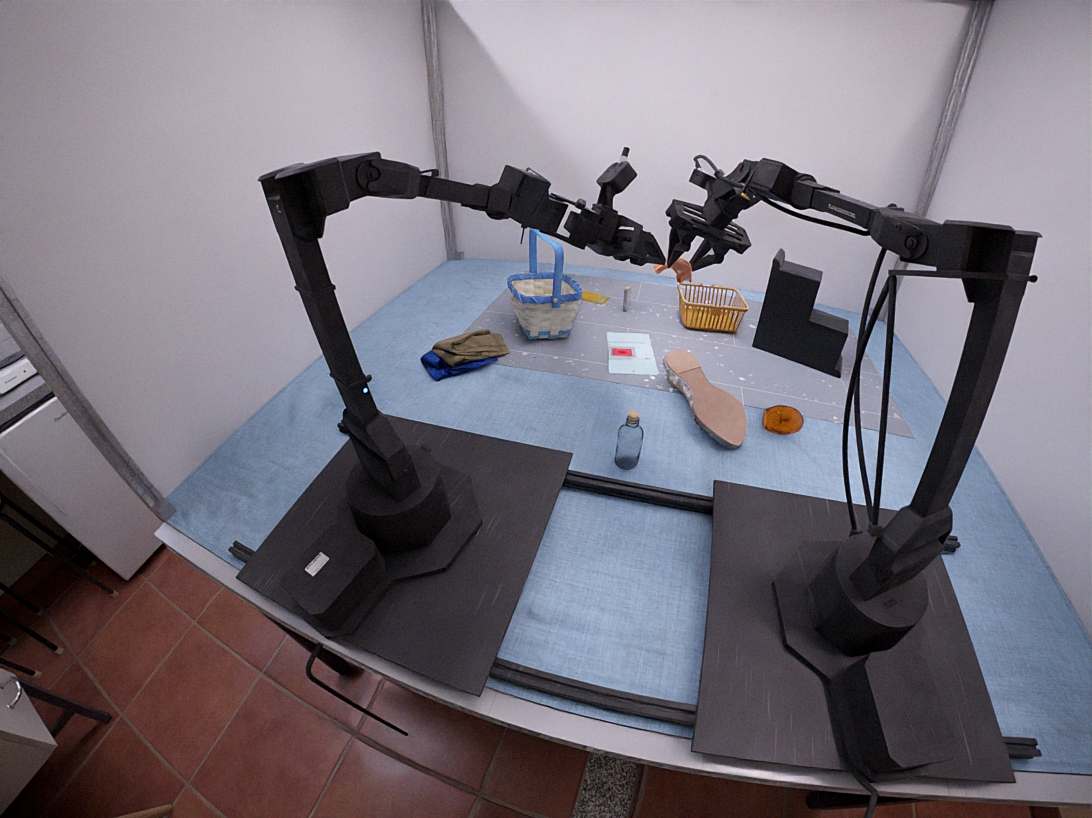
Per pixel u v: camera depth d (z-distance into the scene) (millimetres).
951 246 219
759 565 476
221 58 497
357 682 1112
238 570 501
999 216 593
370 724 1011
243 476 645
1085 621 338
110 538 1182
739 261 1193
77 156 355
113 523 1194
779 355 912
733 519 536
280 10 557
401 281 1238
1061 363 450
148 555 1349
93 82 339
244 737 924
